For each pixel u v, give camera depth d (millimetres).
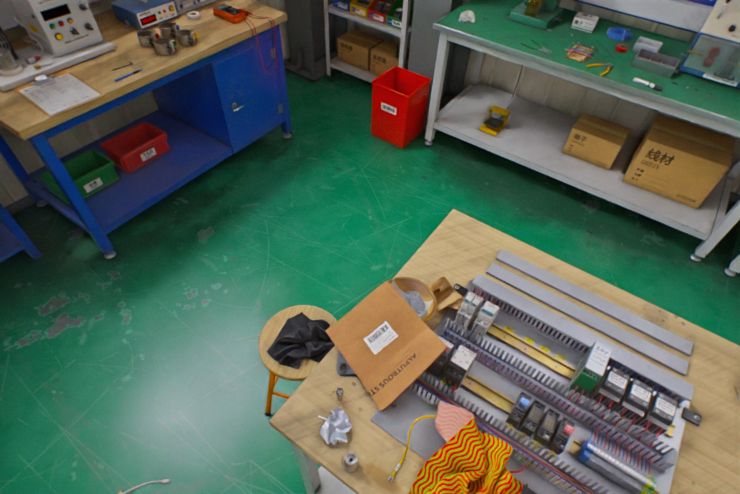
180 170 2552
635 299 1308
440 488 938
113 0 2476
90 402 1858
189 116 2782
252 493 1663
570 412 1065
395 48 3455
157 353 2017
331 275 2354
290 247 2469
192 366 1984
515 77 3246
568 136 2955
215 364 1995
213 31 2335
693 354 1195
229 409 1865
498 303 1240
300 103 3434
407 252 2484
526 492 940
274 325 1622
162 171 2539
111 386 1907
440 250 1400
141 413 1838
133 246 2422
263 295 2251
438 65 2713
